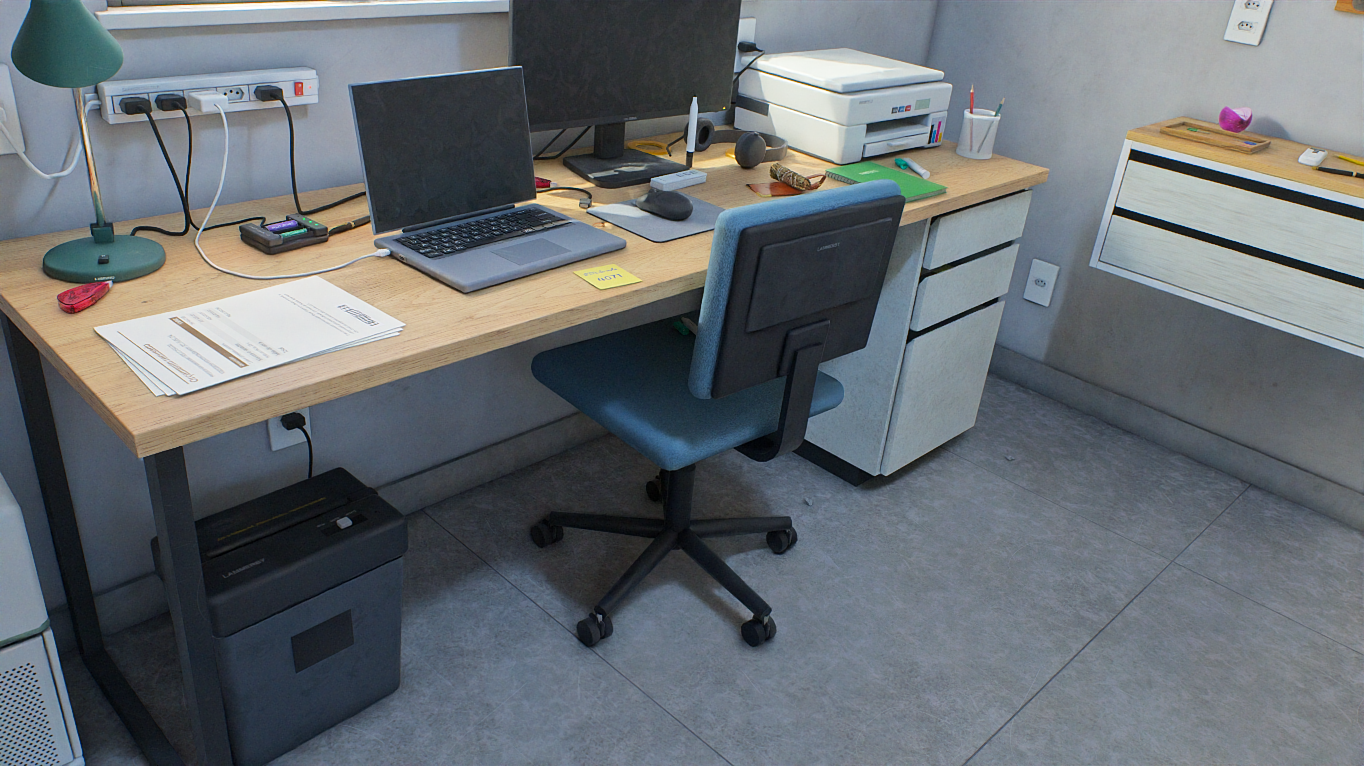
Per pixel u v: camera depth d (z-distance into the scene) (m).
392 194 1.578
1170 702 1.939
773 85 2.315
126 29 1.507
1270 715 1.932
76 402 1.663
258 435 1.923
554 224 1.699
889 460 2.420
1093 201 2.791
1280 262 2.249
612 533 2.253
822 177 2.071
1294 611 2.223
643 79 1.995
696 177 2.017
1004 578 2.235
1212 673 2.022
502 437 2.380
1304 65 2.361
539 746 1.713
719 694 1.854
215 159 1.671
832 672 1.930
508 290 1.487
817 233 1.580
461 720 1.748
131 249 1.442
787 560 2.223
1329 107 2.349
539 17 1.790
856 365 2.390
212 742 1.336
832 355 1.778
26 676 1.452
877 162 2.301
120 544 1.811
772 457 1.782
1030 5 2.766
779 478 2.511
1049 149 2.837
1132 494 2.591
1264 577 2.324
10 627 1.409
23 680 1.451
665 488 2.249
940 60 2.994
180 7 1.554
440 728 1.728
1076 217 2.836
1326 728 1.915
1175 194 2.326
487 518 2.261
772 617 2.053
